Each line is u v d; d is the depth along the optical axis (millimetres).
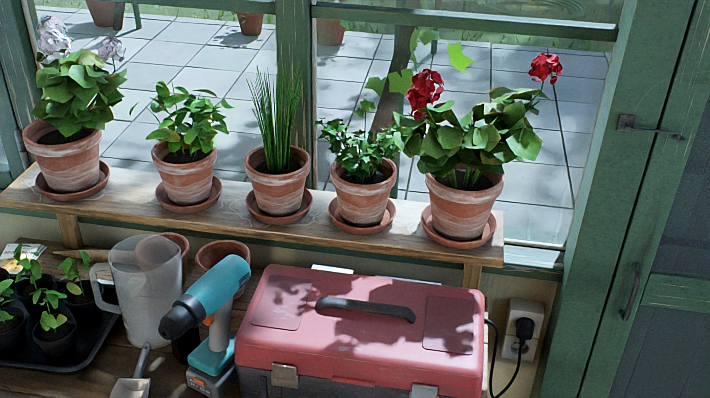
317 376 1110
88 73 1187
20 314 1310
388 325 1135
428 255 1242
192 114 1288
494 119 1148
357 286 1213
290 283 1213
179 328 1077
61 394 1226
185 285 1475
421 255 1244
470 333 1121
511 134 1158
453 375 1062
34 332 1261
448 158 1155
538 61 1084
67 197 1326
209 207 1328
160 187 1356
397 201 1364
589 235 1300
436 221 1253
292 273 1238
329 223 1298
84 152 1304
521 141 1084
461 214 1205
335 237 1263
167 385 1249
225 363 1209
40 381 1250
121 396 1212
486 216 1232
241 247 1443
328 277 1232
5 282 1255
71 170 1311
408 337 1113
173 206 1296
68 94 1198
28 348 1311
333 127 1184
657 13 1064
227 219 1301
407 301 1184
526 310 1475
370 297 1190
